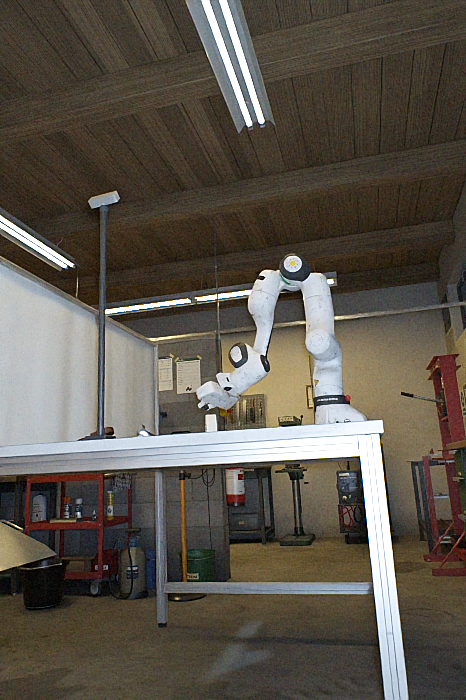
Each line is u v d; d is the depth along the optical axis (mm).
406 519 5787
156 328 7137
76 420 2271
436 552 4432
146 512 4115
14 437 1862
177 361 4338
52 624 2925
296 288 2055
